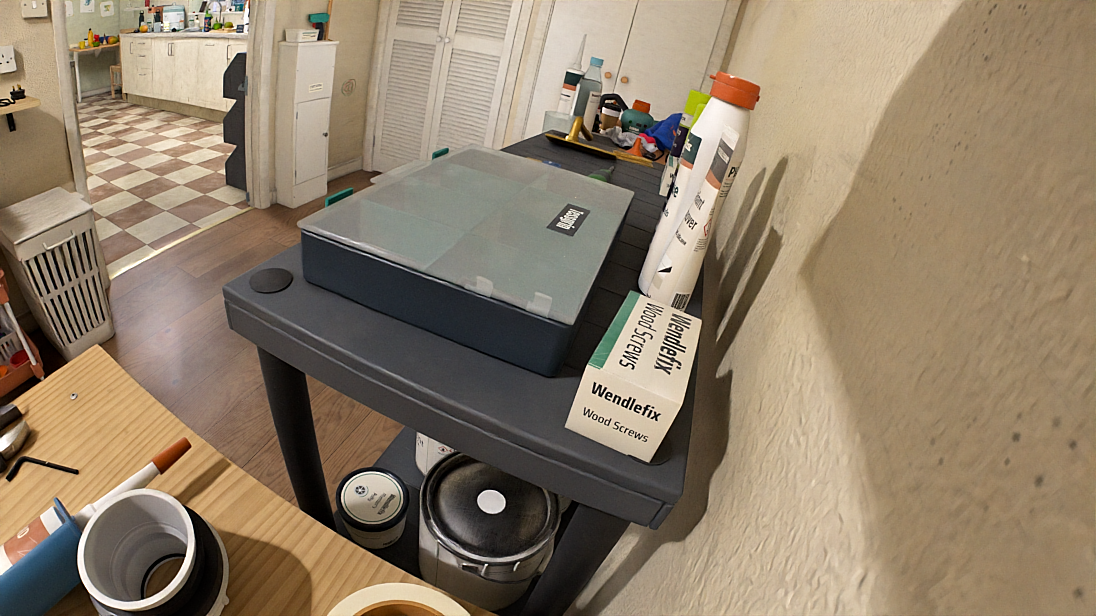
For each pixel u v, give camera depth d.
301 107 2.128
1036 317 0.070
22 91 0.780
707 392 0.397
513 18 2.320
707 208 0.275
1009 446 0.068
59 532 0.163
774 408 0.229
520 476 0.265
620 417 0.238
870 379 0.144
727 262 0.528
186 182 2.423
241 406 1.259
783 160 0.392
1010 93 0.088
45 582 0.145
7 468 0.207
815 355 0.201
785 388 0.225
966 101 0.112
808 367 0.205
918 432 0.105
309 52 1.988
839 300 0.193
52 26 0.835
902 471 0.105
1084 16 0.057
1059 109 0.067
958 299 0.104
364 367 0.264
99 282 1.152
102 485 0.241
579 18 2.222
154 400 0.322
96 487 0.237
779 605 0.136
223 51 3.111
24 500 0.198
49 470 0.226
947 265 0.113
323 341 0.268
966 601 0.061
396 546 0.564
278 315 0.274
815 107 0.321
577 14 2.213
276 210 2.347
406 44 2.573
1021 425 0.066
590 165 0.738
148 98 3.764
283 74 1.998
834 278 0.207
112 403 0.300
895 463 0.110
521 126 2.620
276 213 2.318
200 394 1.238
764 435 0.228
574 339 0.328
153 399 0.322
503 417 0.253
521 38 2.354
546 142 0.809
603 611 0.408
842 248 0.206
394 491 0.562
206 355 1.376
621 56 2.263
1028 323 0.072
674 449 0.260
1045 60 0.072
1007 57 0.089
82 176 1.188
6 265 0.971
